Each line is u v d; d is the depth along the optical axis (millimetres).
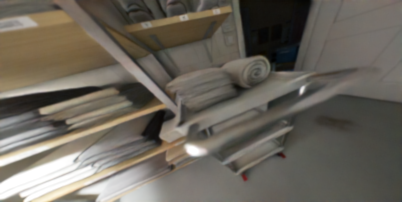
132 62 227
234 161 551
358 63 767
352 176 431
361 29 669
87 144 443
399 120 591
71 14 162
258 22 2004
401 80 652
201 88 205
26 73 308
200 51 617
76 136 276
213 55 662
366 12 626
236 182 528
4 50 186
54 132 277
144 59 536
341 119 705
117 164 438
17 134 268
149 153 447
